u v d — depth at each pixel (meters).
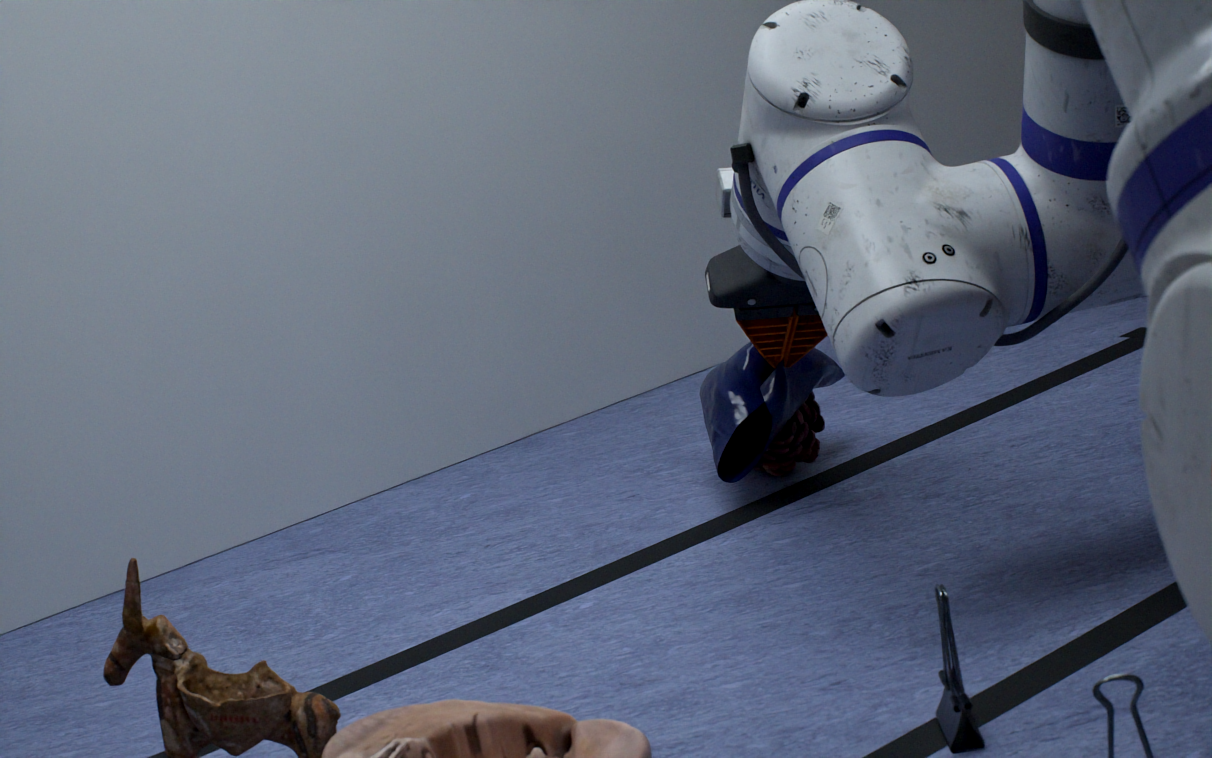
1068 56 1.311
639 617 1.486
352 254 1.858
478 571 1.638
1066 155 1.348
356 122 1.853
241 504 1.803
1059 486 1.601
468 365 1.941
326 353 1.847
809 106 1.387
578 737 1.141
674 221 2.082
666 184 2.073
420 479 1.909
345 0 1.839
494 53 1.939
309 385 1.839
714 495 1.724
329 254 1.844
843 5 1.430
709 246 2.112
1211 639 0.841
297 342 1.829
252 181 1.793
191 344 1.766
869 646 1.366
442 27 1.903
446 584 1.621
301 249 1.826
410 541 1.739
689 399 2.019
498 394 1.963
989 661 1.309
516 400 1.976
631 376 2.059
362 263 1.865
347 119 1.847
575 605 1.531
